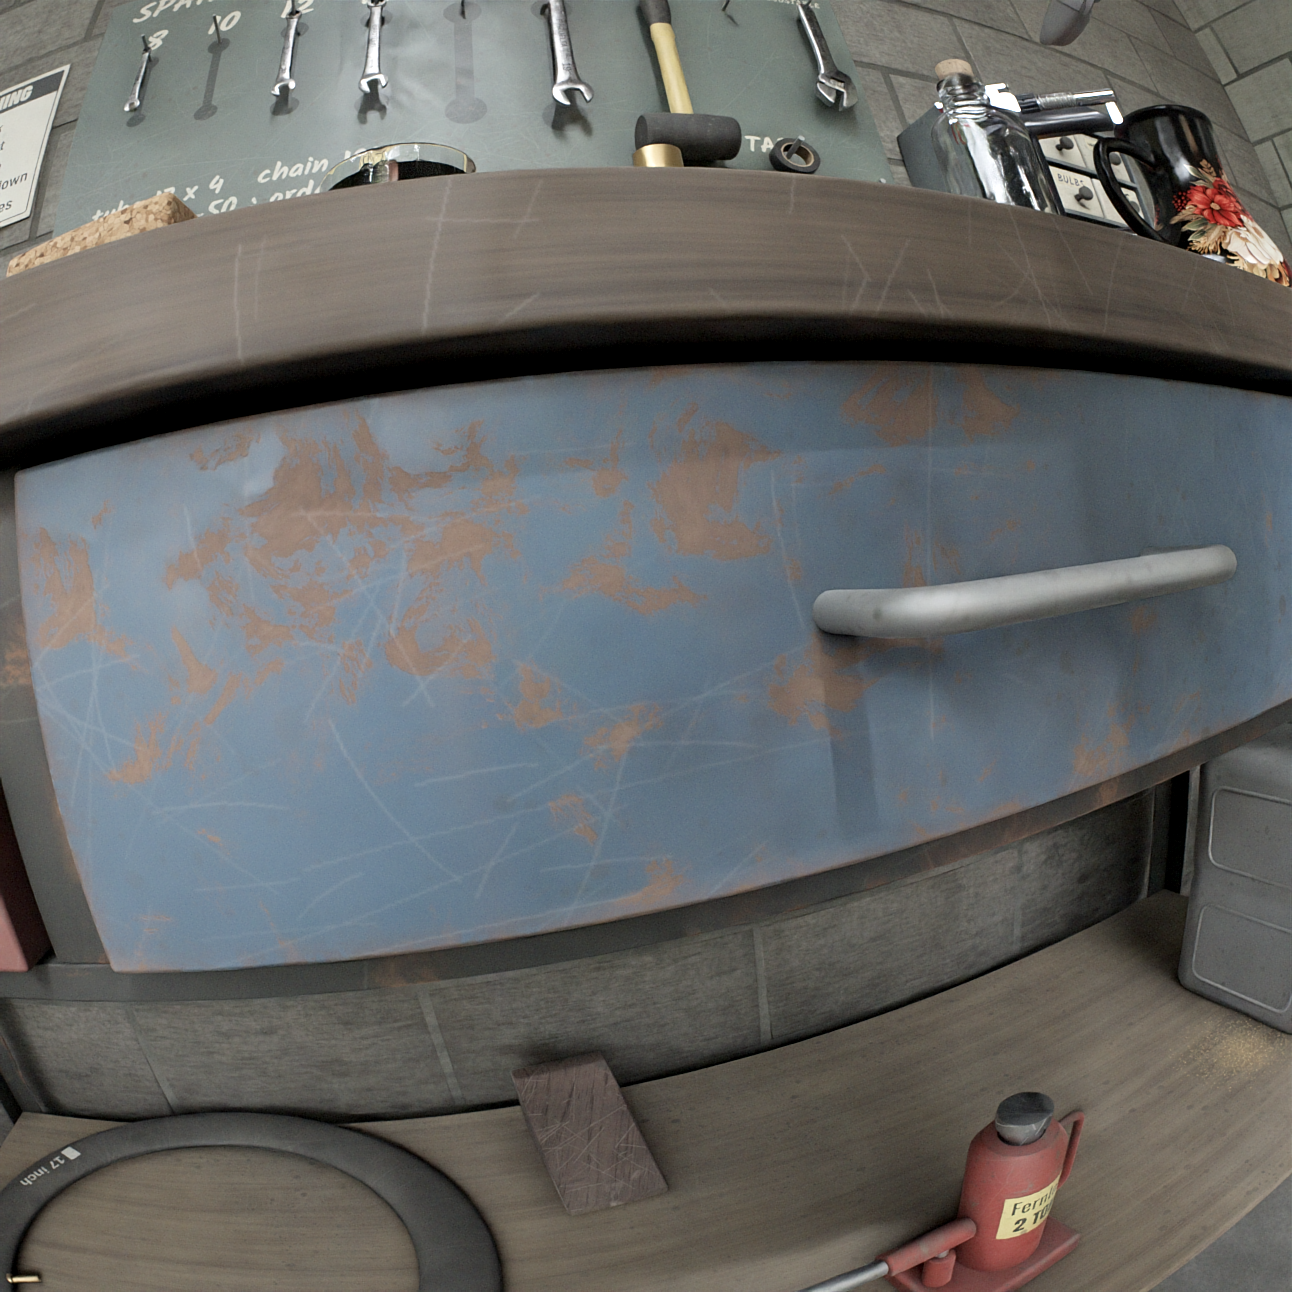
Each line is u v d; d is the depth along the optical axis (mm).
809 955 880
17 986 149
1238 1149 408
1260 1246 399
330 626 160
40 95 586
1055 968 842
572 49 717
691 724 179
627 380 173
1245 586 228
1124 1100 549
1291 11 787
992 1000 811
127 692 148
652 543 175
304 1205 540
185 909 152
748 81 804
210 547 152
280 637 157
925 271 171
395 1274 456
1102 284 187
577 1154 603
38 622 142
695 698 179
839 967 891
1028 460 199
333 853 161
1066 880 976
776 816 185
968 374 194
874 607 159
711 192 158
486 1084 793
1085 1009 732
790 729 185
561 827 173
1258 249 287
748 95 804
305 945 160
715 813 181
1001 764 200
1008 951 957
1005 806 202
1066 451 203
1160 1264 323
